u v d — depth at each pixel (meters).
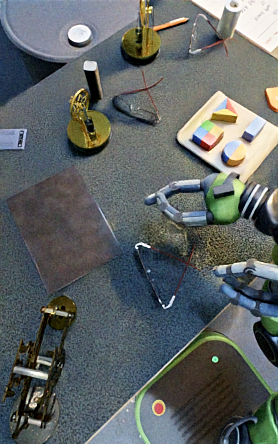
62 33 0.786
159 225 0.548
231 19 0.628
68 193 0.558
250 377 0.944
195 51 0.643
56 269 0.515
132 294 0.511
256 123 0.565
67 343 0.488
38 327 0.496
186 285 0.514
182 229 0.545
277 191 0.391
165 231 0.544
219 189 0.393
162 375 0.950
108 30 0.785
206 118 0.607
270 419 0.414
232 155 0.545
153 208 0.558
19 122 0.620
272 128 0.586
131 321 0.497
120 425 1.126
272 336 0.545
